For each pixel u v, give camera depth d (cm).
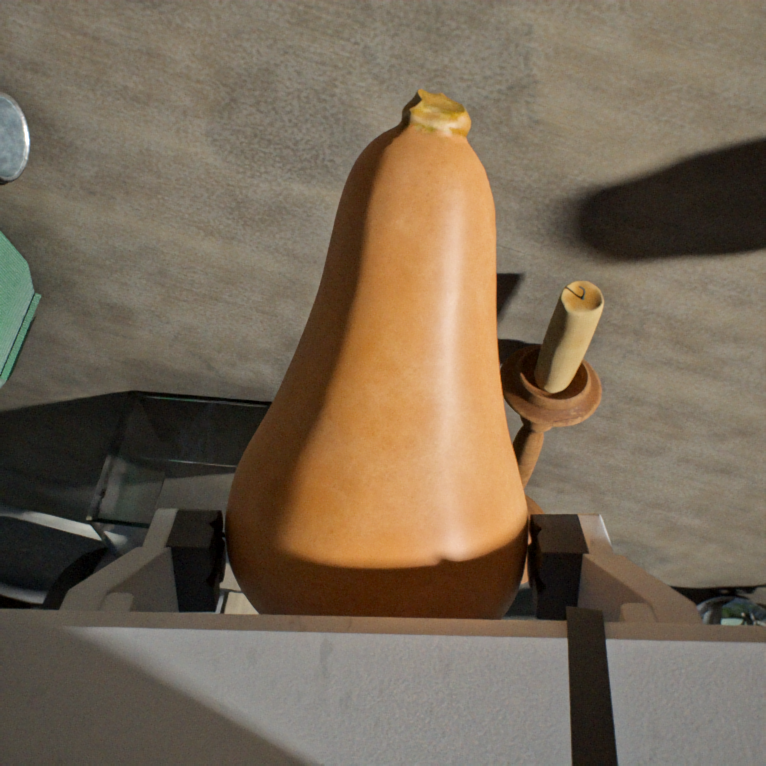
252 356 45.9
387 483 19.0
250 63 31.0
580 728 13.8
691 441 44.9
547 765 14.0
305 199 35.9
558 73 29.1
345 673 15.8
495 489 19.8
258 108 32.6
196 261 40.4
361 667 15.9
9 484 65.7
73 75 32.9
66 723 15.1
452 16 28.1
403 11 28.3
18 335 43.3
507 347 41.4
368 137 32.7
